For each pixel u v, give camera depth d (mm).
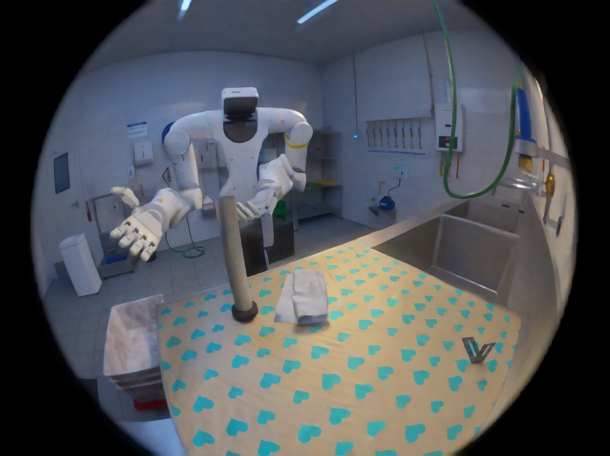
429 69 1868
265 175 577
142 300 1053
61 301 1265
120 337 846
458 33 1325
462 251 1024
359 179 3456
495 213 1307
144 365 784
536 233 560
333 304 471
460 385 220
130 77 1786
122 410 575
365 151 3191
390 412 214
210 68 2428
